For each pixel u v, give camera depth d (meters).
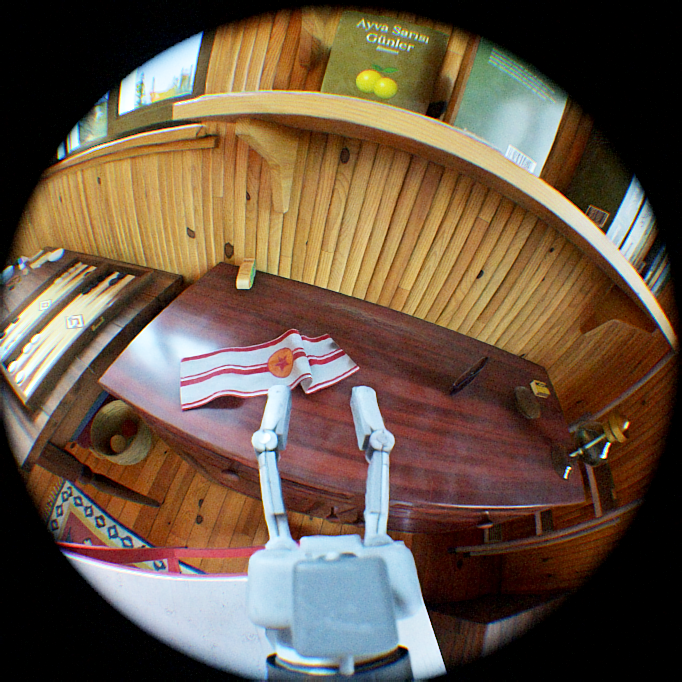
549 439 0.373
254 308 0.455
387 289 0.531
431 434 0.342
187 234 0.516
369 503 0.085
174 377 0.310
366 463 0.293
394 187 0.375
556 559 0.466
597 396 0.587
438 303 0.525
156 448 0.851
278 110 0.155
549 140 0.158
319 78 0.245
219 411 0.296
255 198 0.434
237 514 0.776
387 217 0.419
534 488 0.290
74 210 0.467
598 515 0.334
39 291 0.367
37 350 0.277
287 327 0.437
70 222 0.503
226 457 0.369
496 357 0.526
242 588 0.155
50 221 0.497
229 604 0.137
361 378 0.392
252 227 0.483
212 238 0.519
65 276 0.452
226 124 0.320
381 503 0.081
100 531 0.484
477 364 0.488
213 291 0.466
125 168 0.375
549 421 0.410
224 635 0.107
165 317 0.386
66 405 0.267
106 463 0.701
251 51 0.200
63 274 0.453
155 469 0.786
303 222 0.458
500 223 0.363
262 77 0.244
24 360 0.244
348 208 0.422
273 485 0.084
